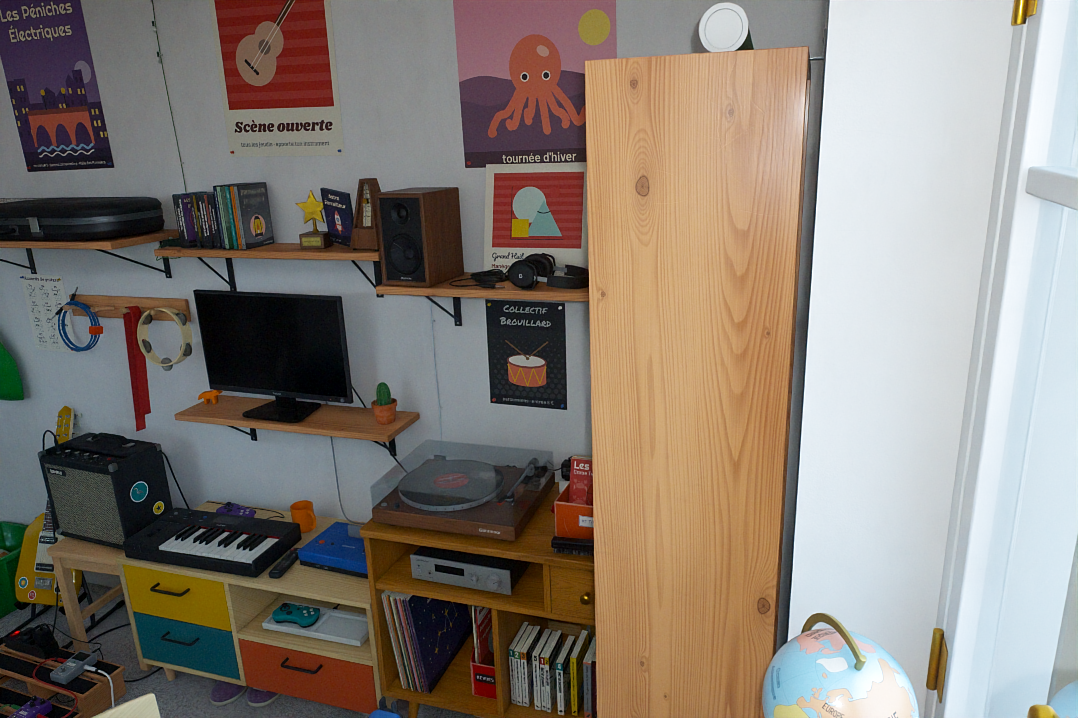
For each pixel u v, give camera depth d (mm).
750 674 1202
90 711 2492
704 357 1080
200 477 2902
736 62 959
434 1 2105
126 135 2560
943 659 889
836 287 874
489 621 2283
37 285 2883
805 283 2008
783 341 1039
